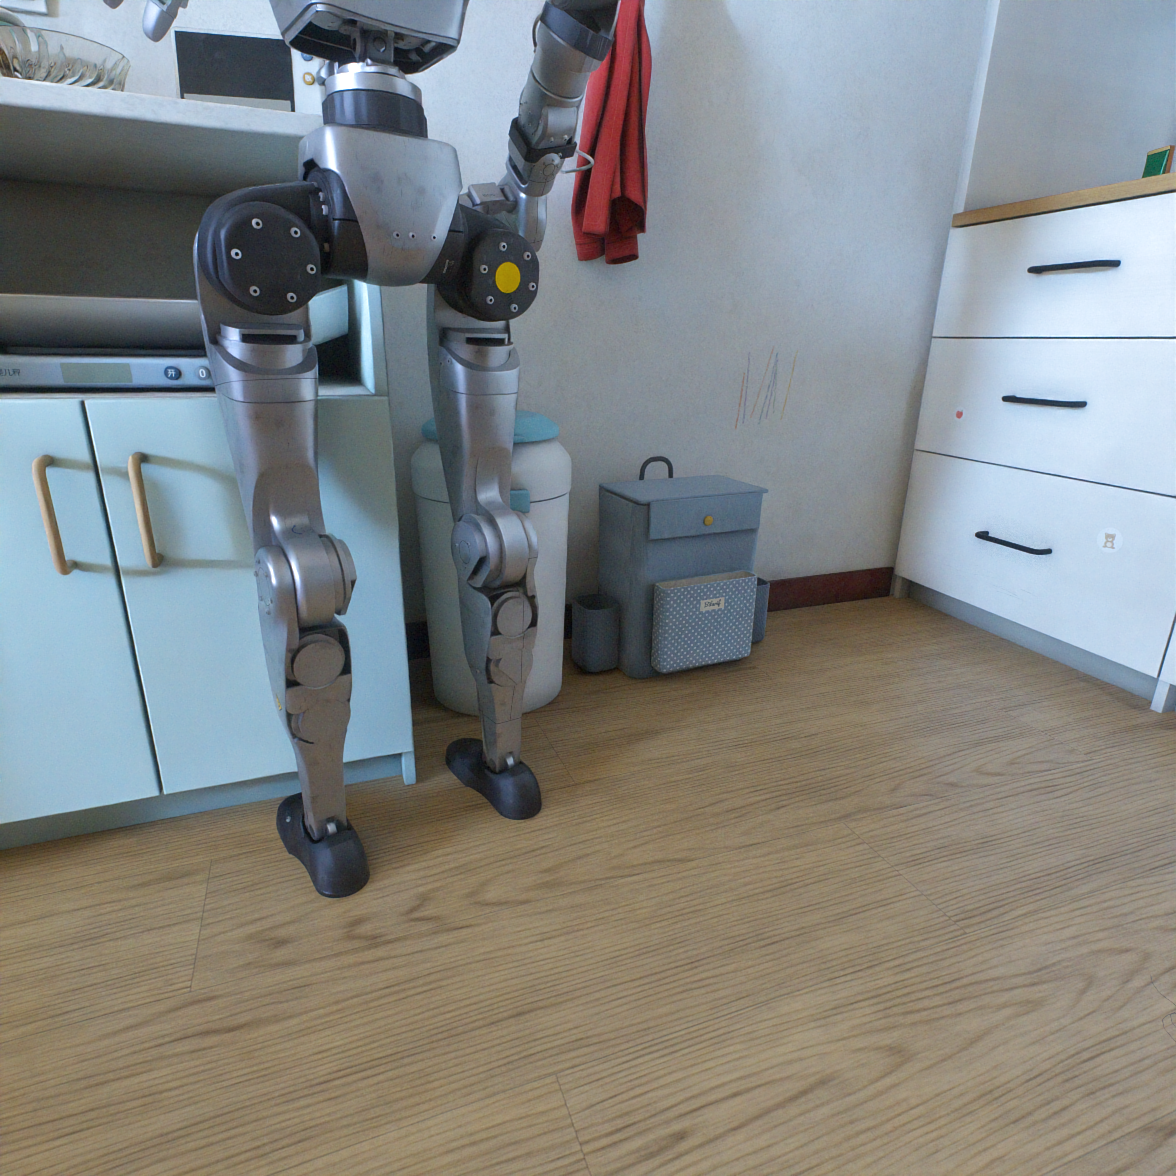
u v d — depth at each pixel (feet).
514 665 2.993
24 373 2.501
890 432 5.453
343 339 3.891
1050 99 4.935
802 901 2.695
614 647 4.397
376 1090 2.009
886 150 4.746
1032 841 3.042
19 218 3.292
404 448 4.255
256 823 3.081
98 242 3.413
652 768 3.505
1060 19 4.778
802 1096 2.009
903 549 5.669
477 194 2.802
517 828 3.067
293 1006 2.253
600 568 4.571
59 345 2.789
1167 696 4.078
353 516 2.831
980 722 3.978
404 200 2.176
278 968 2.386
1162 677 4.020
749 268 4.663
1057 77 4.902
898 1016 2.249
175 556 2.656
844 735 3.824
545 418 3.754
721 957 2.447
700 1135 1.908
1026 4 4.663
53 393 2.548
